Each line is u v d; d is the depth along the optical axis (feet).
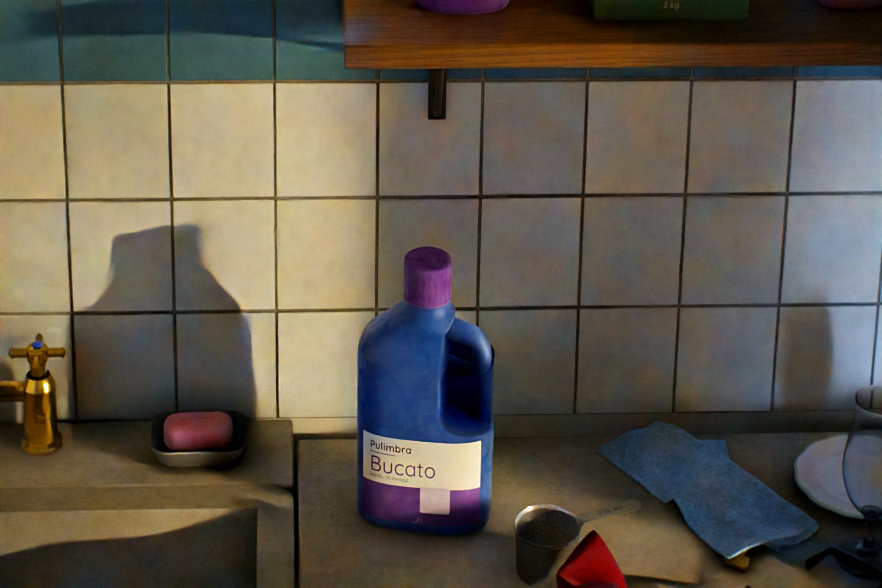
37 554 10.417
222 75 10.325
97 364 10.781
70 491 10.460
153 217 10.543
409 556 10.140
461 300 10.763
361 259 10.666
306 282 10.692
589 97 10.449
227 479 10.553
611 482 10.589
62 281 10.628
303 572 10.040
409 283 9.936
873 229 10.745
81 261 10.599
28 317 10.682
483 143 10.501
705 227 10.698
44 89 10.306
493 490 10.525
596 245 10.702
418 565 10.092
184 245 10.598
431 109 10.413
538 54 9.583
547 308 10.808
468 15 9.769
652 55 9.610
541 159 10.541
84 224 10.537
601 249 10.710
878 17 9.827
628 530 10.313
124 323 10.717
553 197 10.613
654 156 10.564
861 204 10.698
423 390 10.009
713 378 10.968
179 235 10.579
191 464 10.590
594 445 10.812
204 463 10.590
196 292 10.681
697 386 10.979
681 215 10.671
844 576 10.088
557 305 10.797
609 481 10.595
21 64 10.260
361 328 10.786
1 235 10.535
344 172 10.514
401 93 10.397
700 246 10.730
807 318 10.885
